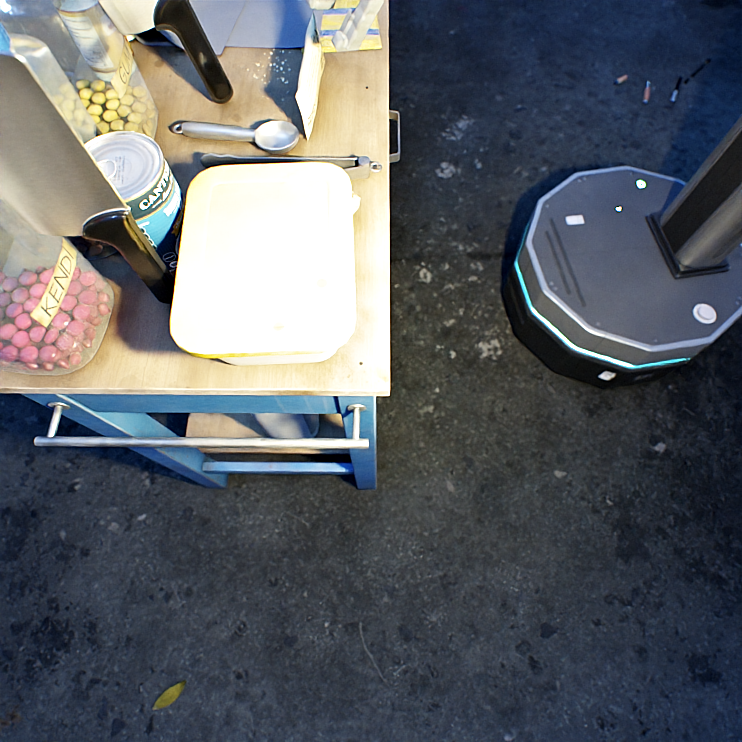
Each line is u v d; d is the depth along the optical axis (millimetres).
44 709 1010
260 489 1181
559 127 1640
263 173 498
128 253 431
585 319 1061
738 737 985
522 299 1204
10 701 1016
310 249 463
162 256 517
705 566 1109
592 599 1084
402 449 1217
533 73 1743
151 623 1070
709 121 1647
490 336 1338
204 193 489
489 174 1562
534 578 1101
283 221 476
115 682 1028
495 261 1433
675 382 1283
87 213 393
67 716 1005
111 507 1166
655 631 1059
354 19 522
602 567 1110
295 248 464
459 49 1794
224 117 639
